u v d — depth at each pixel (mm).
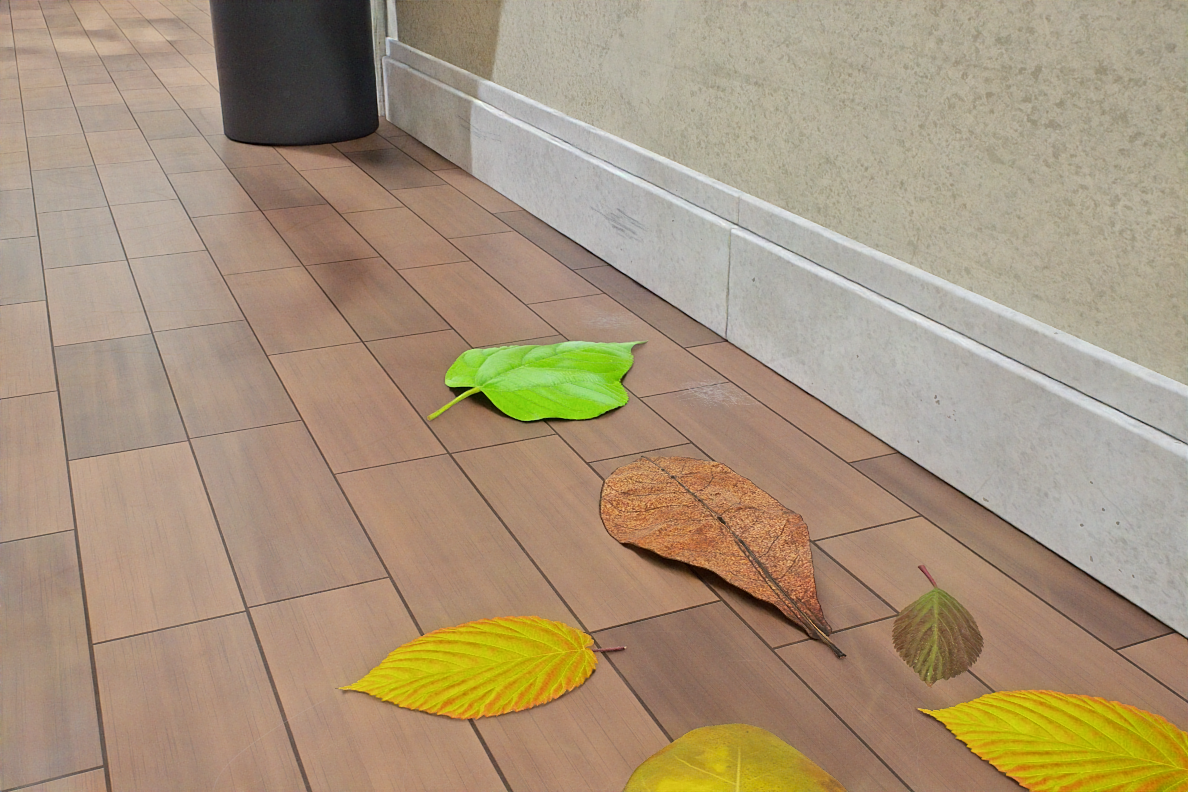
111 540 665
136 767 498
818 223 826
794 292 838
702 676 553
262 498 708
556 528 676
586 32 1117
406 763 500
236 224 1245
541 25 1211
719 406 826
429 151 1556
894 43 725
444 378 872
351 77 1591
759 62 861
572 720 525
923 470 738
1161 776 484
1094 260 611
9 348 929
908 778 491
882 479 728
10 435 788
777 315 863
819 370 825
